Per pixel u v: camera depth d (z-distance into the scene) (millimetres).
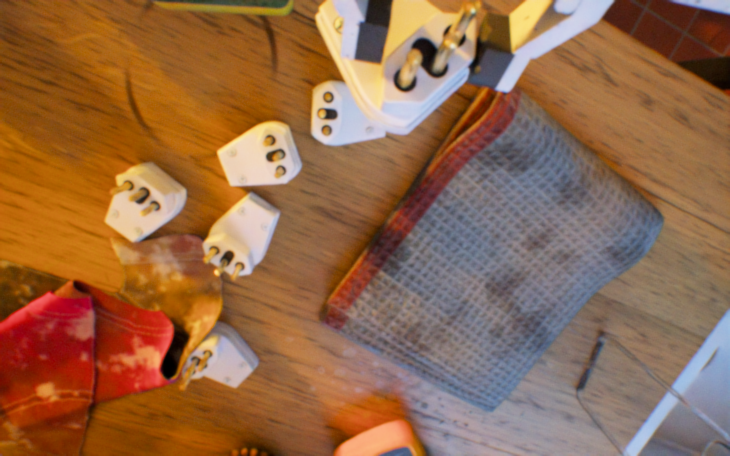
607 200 331
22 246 329
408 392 405
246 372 360
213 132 317
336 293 350
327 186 338
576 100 336
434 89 137
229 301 359
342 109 303
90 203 324
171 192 308
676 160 359
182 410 388
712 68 586
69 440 383
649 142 352
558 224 346
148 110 308
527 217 346
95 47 293
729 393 756
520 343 385
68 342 350
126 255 336
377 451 377
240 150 305
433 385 405
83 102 302
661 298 400
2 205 318
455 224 342
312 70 311
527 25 127
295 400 396
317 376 390
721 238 387
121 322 351
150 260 339
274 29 300
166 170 322
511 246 358
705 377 740
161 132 314
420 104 138
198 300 354
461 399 405
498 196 338
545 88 331
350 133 308
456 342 375
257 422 399
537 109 309
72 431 380
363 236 353
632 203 339
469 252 354
